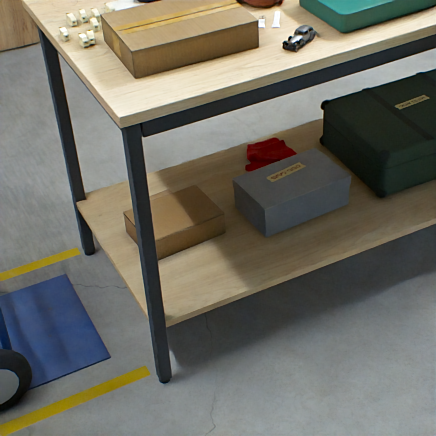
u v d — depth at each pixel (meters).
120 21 1.947
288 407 2.204
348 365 2.310
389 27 2.005
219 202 2.567
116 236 2.458
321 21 2.052
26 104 3.560
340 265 2.642
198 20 1.932
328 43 1.957
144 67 1.858
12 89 3.670
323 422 2.161
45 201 2.995
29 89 3.664
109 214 2.546
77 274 2.670
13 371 2.177
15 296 2.592
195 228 2.370
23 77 3.755
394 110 2.635
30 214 2.938
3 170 3.167
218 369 2.320
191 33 1.880
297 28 1.950
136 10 1.992
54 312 2.526
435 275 2.585
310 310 2.487
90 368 2.348
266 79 1.860
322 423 2.159
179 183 2.659
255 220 2.443
